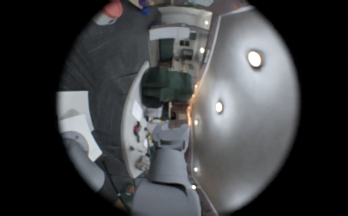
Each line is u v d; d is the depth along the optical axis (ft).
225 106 5.582
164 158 0.258
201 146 10.206
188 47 11.878
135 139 1.198
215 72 6.946
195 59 13.995
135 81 1.390
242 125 2.950
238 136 3.057
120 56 1.948
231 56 3.304
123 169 0.979
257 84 1.407
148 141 1.973
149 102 1.743
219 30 2.322
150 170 0.164
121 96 3.212
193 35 7.763
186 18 3.509
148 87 1.689
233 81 4.135
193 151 14.220
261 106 1.180
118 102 2.898
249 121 2.248
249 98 2.433
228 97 5.101
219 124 6.355
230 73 4.310
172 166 0.208
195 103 15.878
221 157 4.084
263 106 0.991
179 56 14.116
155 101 1.751
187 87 1.897
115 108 2.569
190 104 19.384
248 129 2.152
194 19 3.520
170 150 0.333
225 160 3.199
